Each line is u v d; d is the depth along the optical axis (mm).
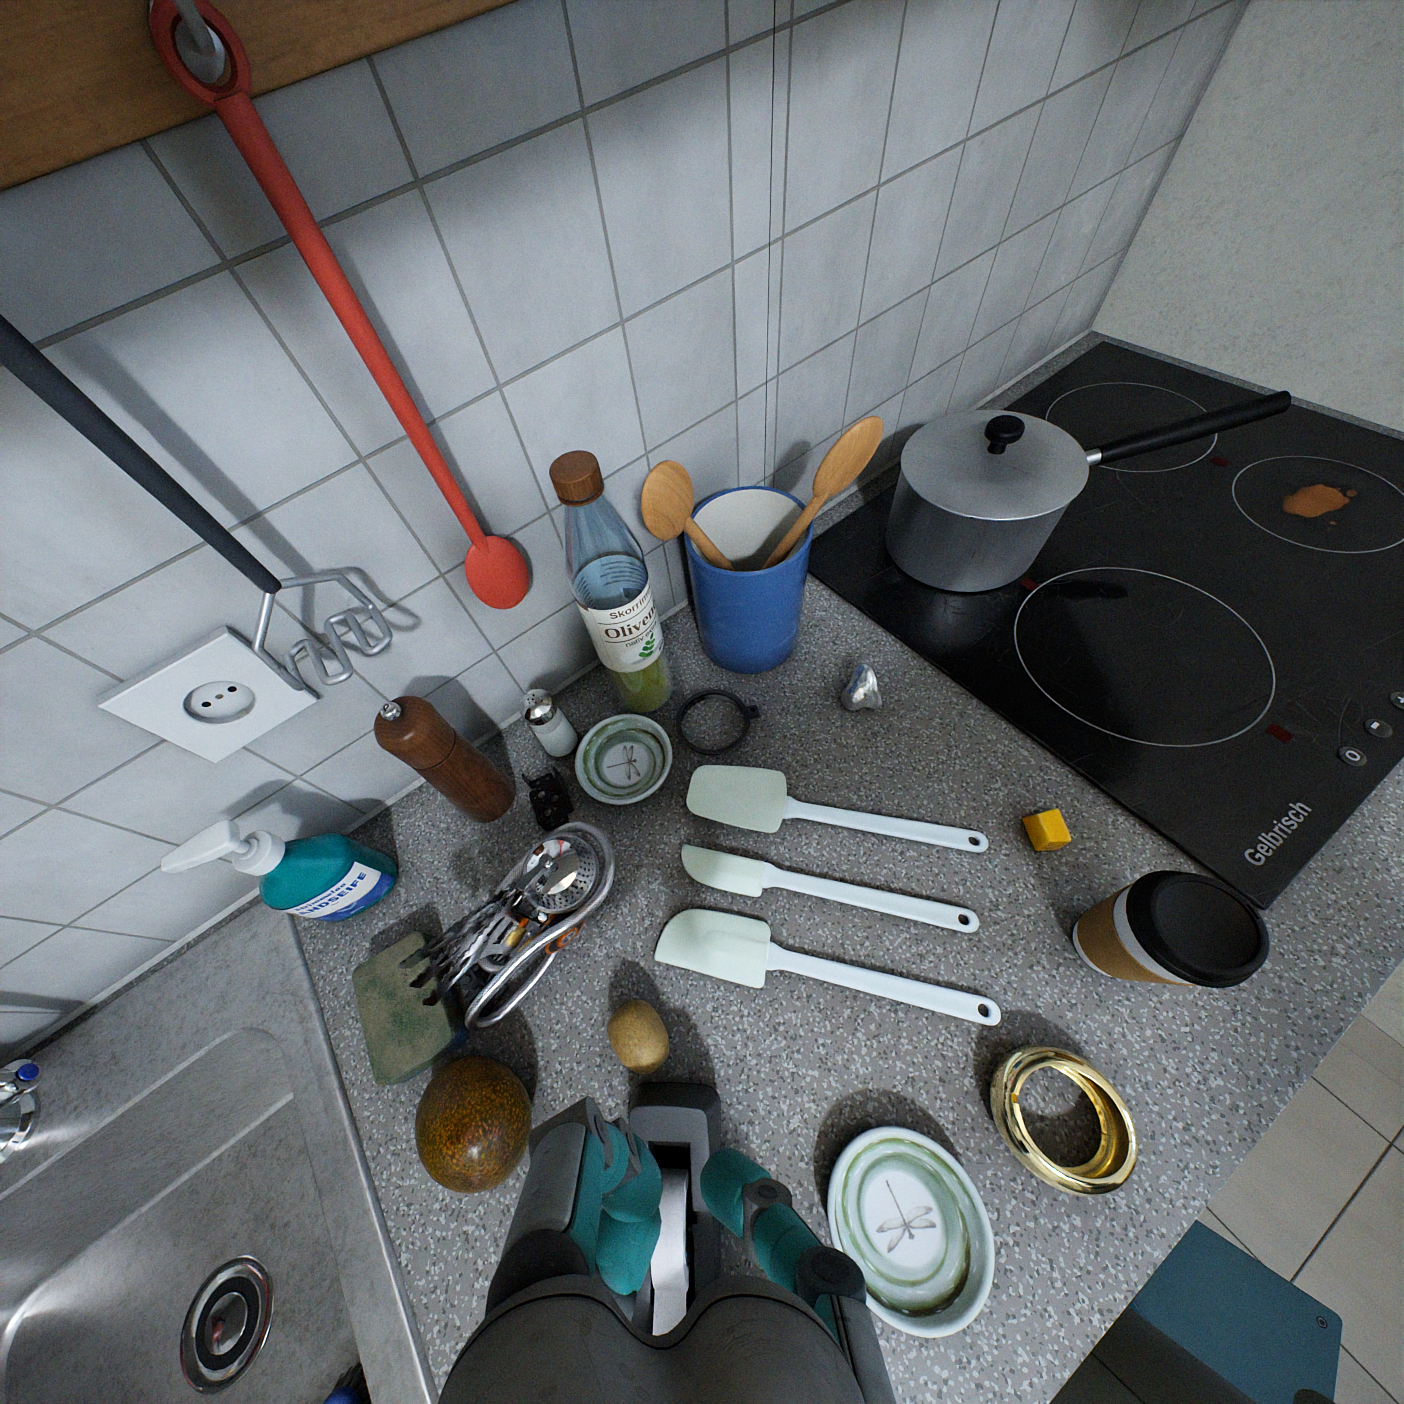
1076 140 514
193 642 345
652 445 456
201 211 233
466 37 245
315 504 335
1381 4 479
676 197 341
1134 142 565
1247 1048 364
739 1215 214
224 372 271
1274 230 597
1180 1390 488
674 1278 307
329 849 442
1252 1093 352
